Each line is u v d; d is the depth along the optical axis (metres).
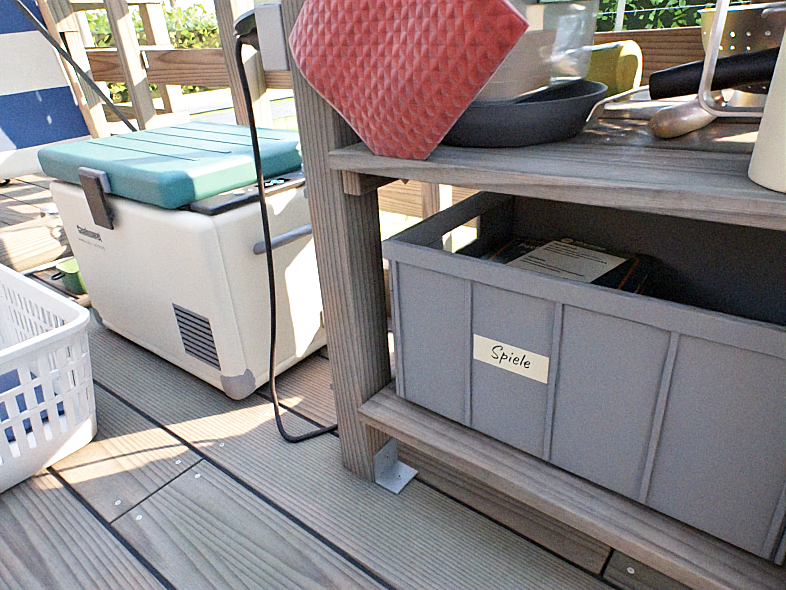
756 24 0.517
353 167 0.521
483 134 0.485
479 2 0.361
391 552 0.665
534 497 0.543
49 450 0.825
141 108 1.567
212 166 0.853
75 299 1.376
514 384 0.554
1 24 1.453
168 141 1.039
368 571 0.648
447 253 0.543
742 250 0.643
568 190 0.397
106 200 0.938
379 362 0.703
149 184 0.815
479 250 0.753
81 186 1.009
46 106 1.559
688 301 0.703
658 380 0.455
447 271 0.545
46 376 0.778
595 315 0.467
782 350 0.385
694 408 0.445
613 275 0.643
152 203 0.839
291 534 0.698
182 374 1.042
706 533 0.493
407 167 0.480
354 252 0.610
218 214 0.814
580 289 0.461
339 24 0.463
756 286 0.649
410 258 0.570
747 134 0.479
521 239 0.764
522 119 0.467
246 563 0.665
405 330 0.625
